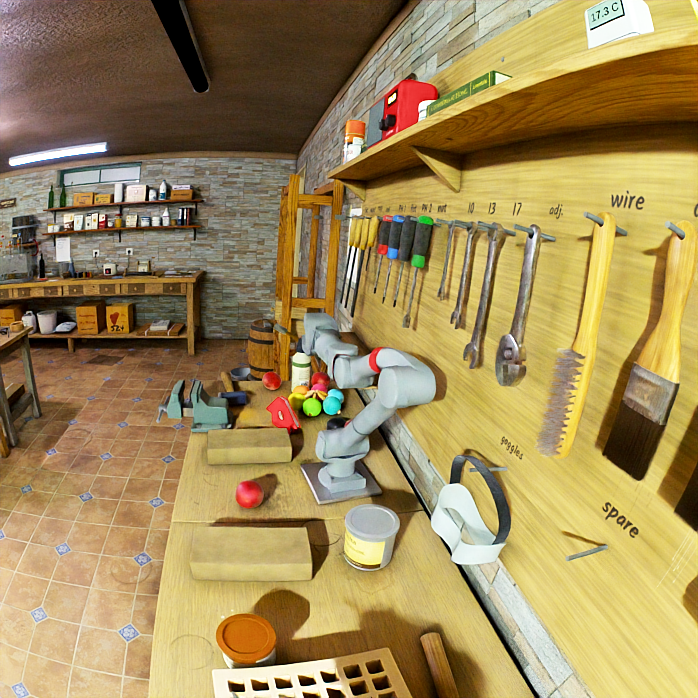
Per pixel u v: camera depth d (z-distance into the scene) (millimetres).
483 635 545
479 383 645
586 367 361
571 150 402
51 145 2748
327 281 1879
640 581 284
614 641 290
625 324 349
